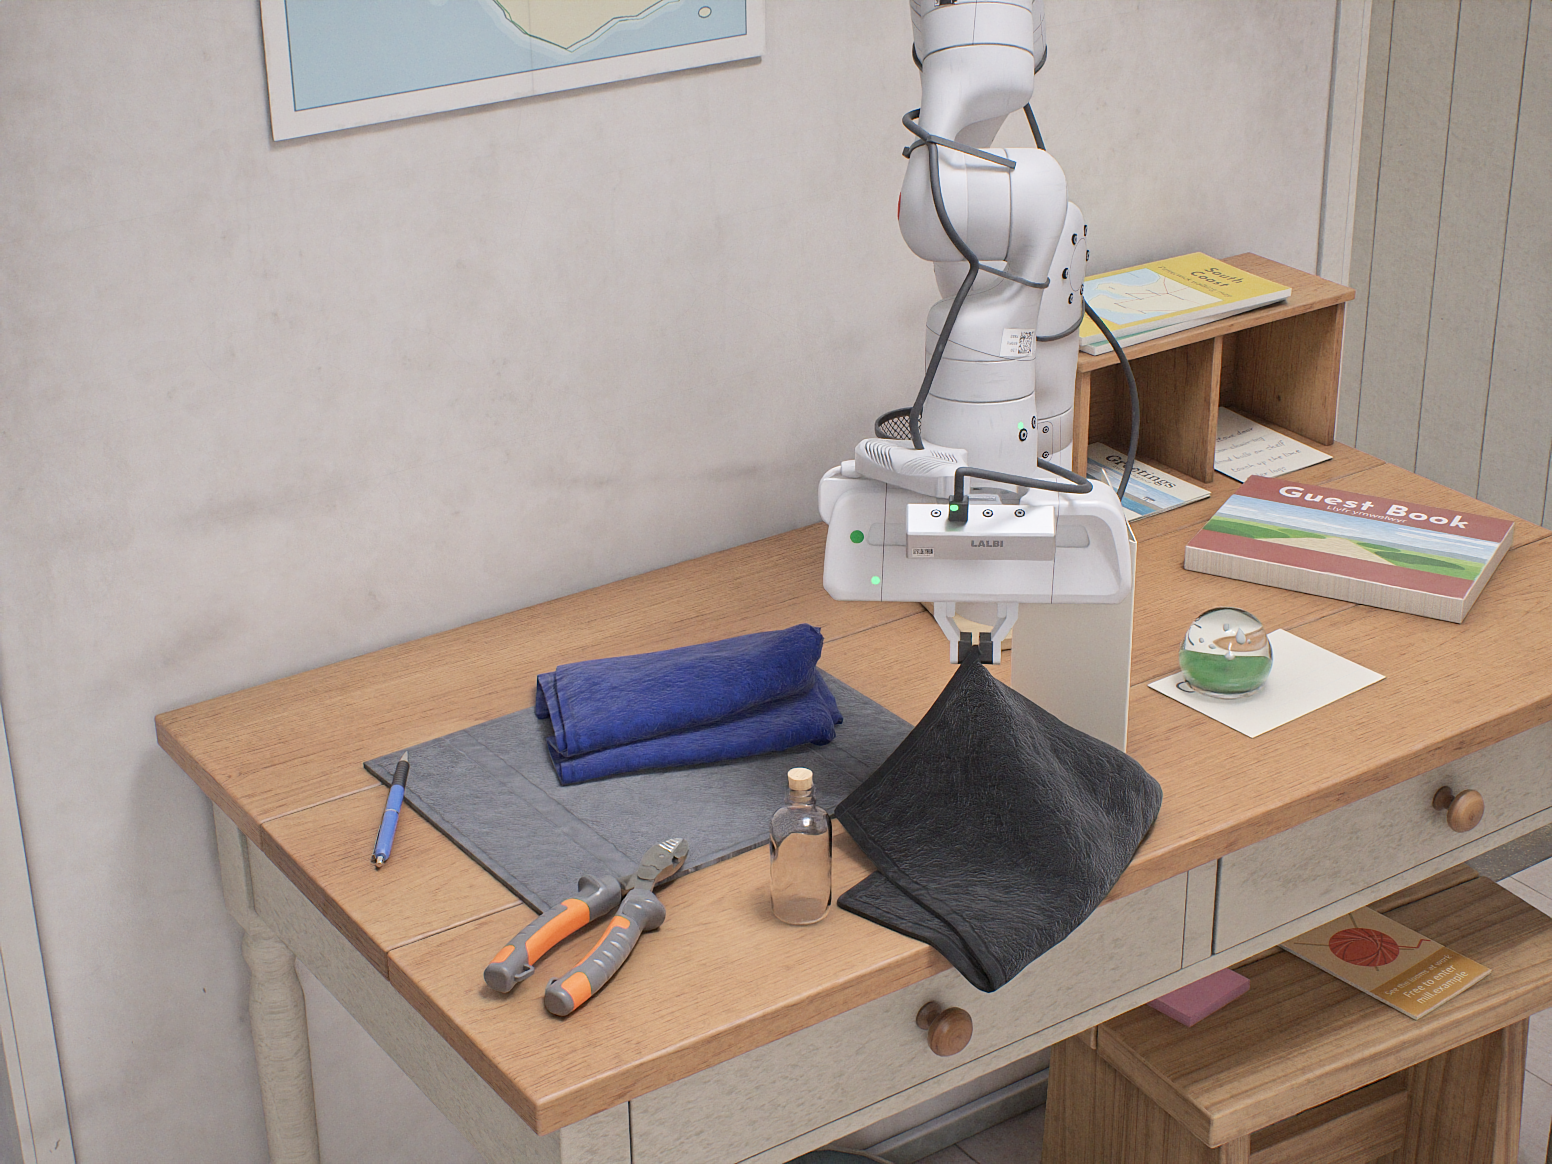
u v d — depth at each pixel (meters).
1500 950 2.109
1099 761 1.695
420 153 1.881
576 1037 1.520
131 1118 2.032
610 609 2.050
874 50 2.083
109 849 1.935
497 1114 1.616
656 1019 1.536
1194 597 2.057
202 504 1.879
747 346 2.115
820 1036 1.624
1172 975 1.812
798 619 2.029
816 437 2.191
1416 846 1.924
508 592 2.064
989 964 1.596
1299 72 2.370
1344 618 2.018
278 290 1.854
